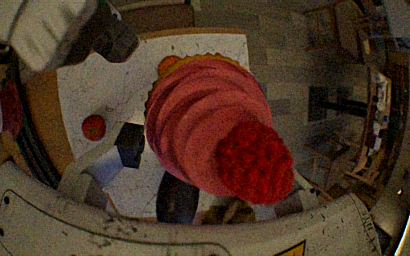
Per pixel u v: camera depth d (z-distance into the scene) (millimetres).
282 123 1246
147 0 782
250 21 963
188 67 53
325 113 1329
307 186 58
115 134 57
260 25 985
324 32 1101
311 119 1296
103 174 51
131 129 62
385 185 1957
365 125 588
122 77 289
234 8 914
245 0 905
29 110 227
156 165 357
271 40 1033
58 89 250
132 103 309
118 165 60
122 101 303
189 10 506
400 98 1453
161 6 478
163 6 480
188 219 282
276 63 1092
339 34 675
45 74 225
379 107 591
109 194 352
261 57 1057
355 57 759
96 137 263
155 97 57
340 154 986
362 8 1118
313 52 1134
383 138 640
